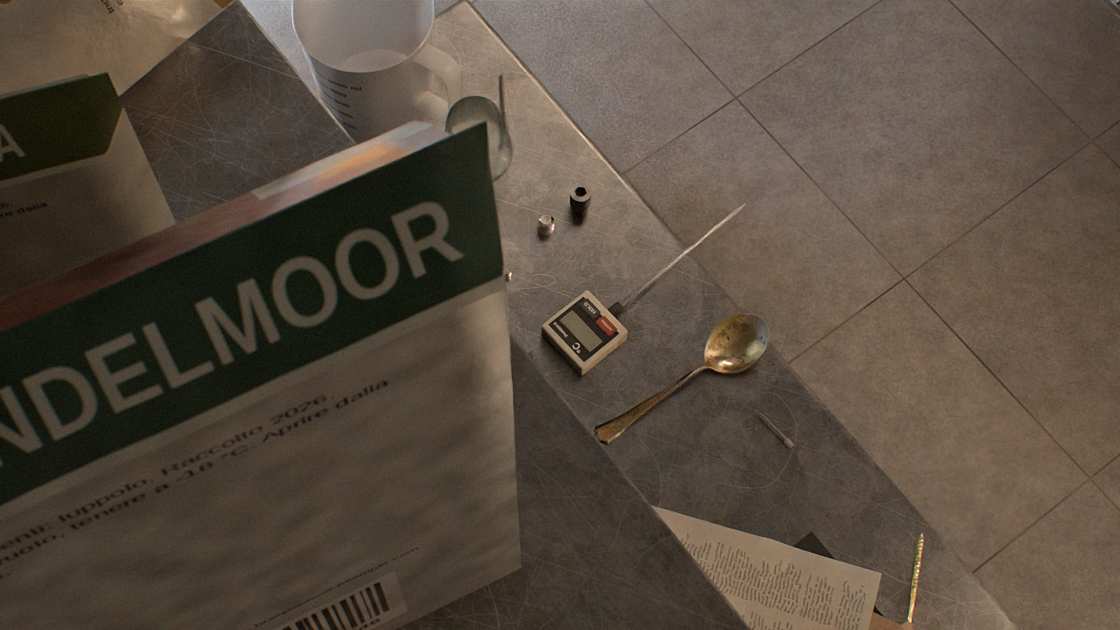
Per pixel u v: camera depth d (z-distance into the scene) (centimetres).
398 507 51.7
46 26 68.6
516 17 268.2
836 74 264.3
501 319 42.6
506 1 269.4
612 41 266.5
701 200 254.9
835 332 246.1
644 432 144.1
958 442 239.3
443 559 59.2
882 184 256.3
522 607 64.8
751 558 138.6
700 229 252.9
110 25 69.6
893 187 256.1
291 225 38.2
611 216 152.6
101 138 52.1
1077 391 242.6
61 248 56.4
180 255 37.6
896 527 140.8
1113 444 239.3
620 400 145.2
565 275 150.1
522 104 157.4
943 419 240.7
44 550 41.3
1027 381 243.2
